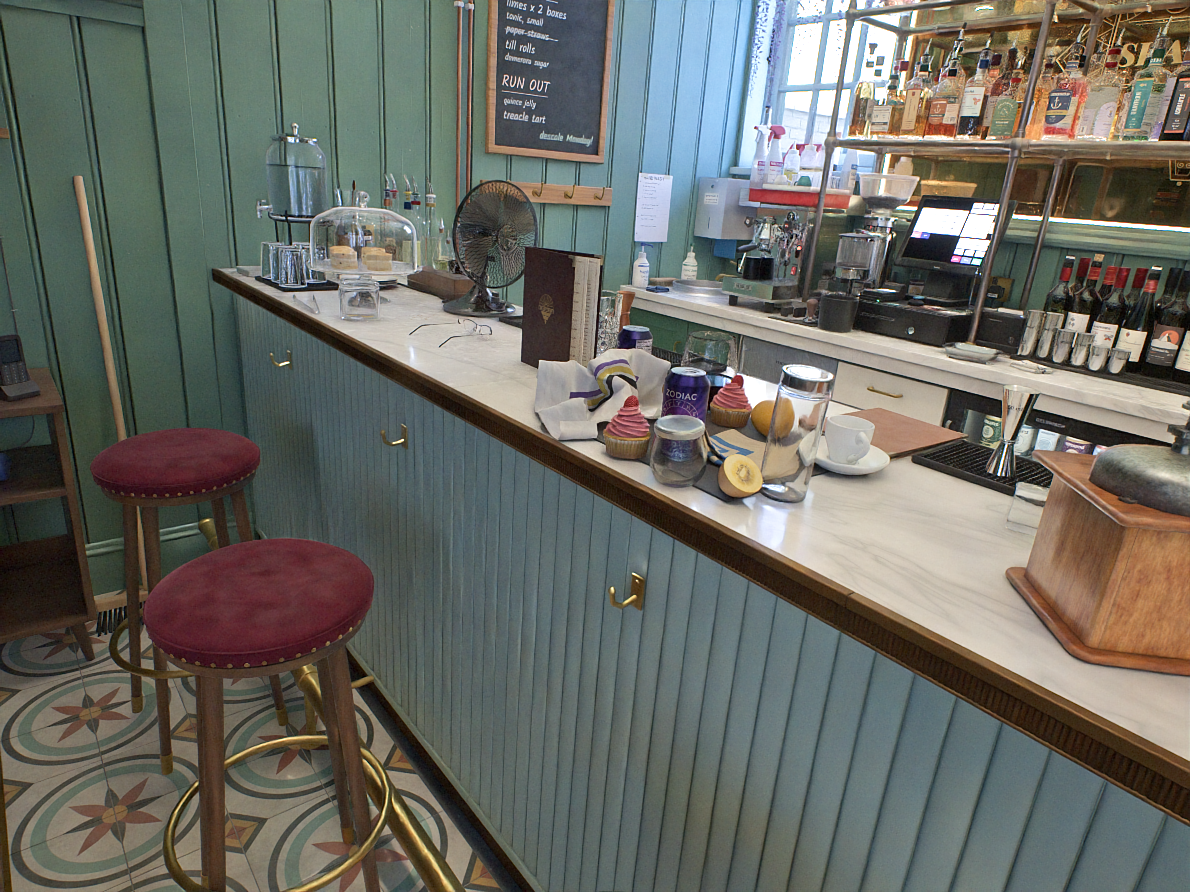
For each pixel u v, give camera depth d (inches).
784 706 34.28
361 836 52.04
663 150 134.27
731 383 45.60
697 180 141.56
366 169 102.83
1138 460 24.24
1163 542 23.33
